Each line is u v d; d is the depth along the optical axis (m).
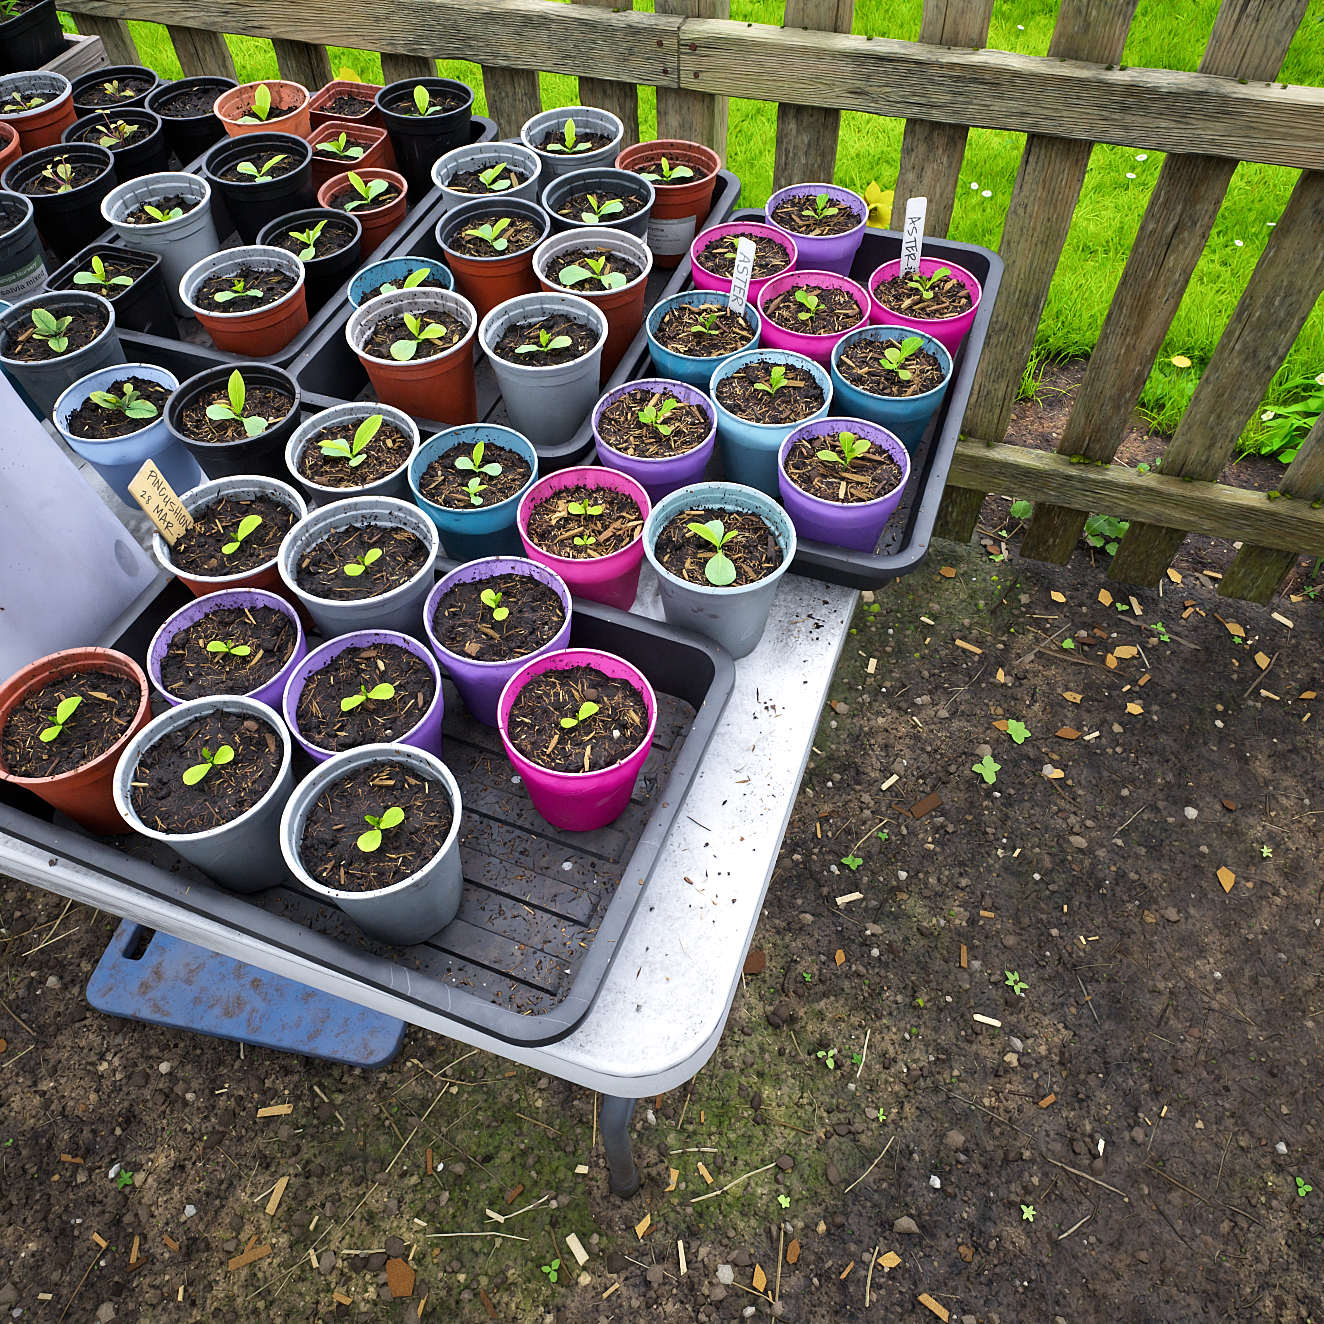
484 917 0.556
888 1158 1.166
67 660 0.568
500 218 0.834
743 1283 1.095
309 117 0.936
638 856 0.526
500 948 0.543
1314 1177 1.148
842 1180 1.153
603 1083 0.528
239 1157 1.176
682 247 0.905
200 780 0.524
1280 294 1.245
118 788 0.507
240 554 0.624
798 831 1.416
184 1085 1.222
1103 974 1.290
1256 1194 1.135
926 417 0.723
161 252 0.836
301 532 0.605
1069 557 1.657
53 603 0.607
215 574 0.611
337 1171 1.167
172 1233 1.130
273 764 0.520
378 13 1.276
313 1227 1.132
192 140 0.988
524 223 0.822
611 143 0.881
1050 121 1.140
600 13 1.212
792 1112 1.198
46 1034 1.263
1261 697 1.541
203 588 0.607
